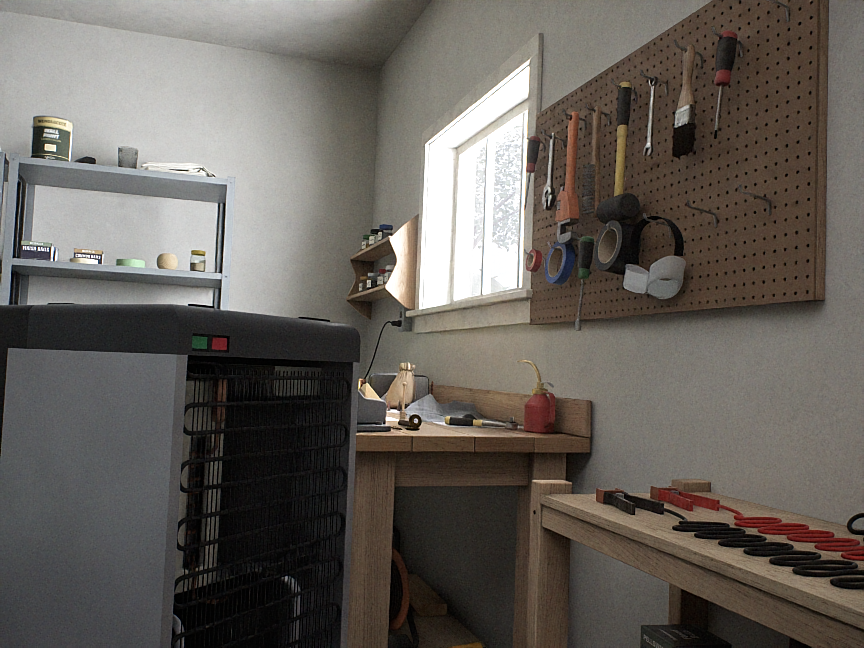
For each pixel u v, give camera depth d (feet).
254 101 13.487
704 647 3.996
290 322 3.042
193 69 13.197
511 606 7.779
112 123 12.773
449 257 11.143
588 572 6.443
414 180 11.733
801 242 4.353
